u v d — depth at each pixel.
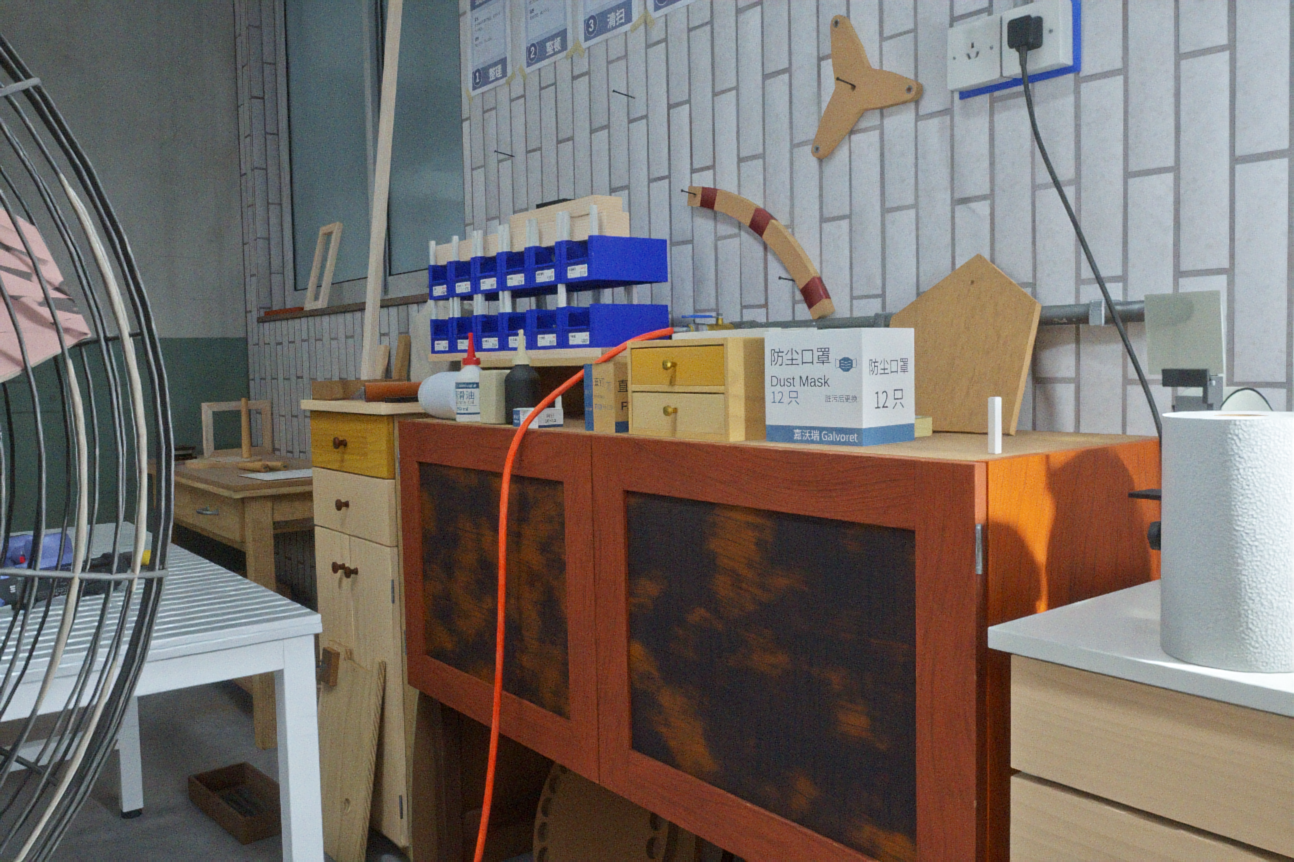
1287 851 0.829
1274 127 1.216
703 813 1.434
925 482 1.115
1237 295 1.259
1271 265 1.227
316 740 1.600
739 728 1.378
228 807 2.503
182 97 4.008
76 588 0.488
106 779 2.845
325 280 3.631
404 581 2.144
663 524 1.480
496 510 1.848
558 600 1.705
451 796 2.181
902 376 1.327
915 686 1.148
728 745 1.397
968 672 1.085
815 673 1.265
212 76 4.070
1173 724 0.897
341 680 2.414
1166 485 0.905
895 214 1.653
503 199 2.580
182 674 1.481
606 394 1.630
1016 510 1.108
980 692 1.084
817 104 1.768
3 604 1.623
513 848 2.352
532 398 1.866
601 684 1.609
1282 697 0.810
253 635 1.529
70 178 3.791
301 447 3.762
